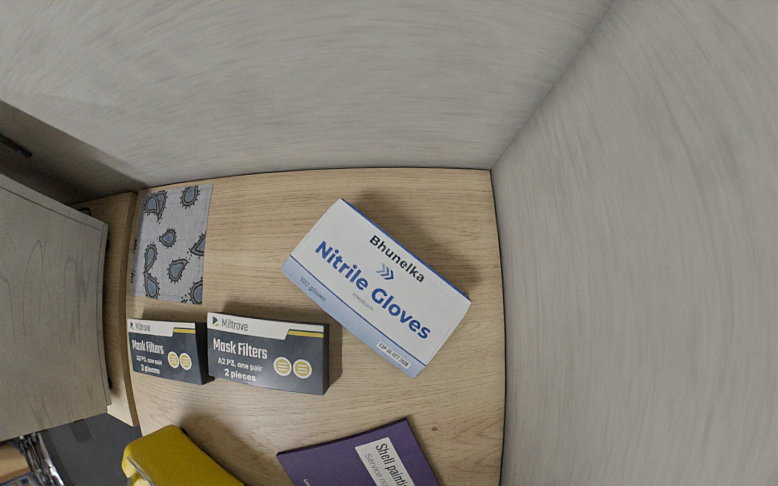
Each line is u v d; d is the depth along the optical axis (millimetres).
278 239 402
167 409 314
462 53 220
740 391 53
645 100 134
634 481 107
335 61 224
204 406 329
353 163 430
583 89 203
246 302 378
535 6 156
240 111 271
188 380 303
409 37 202
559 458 217
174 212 393
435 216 430
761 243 56
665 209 133
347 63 228
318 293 328
